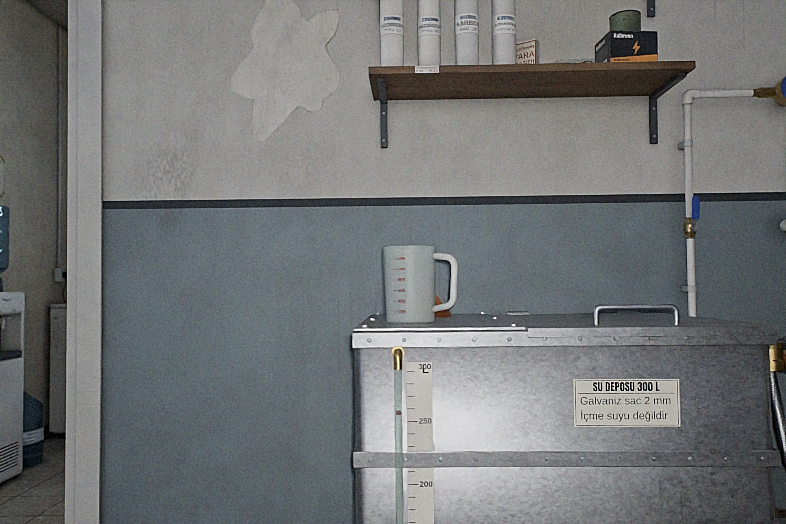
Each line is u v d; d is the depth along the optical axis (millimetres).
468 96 1783
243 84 1821
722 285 1781
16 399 3180
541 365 1187
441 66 1582
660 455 1174
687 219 1736
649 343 1181
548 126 1804
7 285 3636
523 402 1186
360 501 1189
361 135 1812
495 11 1646
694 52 1804
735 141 1794
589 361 1186
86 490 1780
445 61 1815
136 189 1818
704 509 1174
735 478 1175
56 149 4156
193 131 1821
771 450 1173
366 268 1799
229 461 1788
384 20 1634
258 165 1814
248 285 1804
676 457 1174
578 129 1802
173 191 1816
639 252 1788
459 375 1189
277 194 1811
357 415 1199
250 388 1794
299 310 1799
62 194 4221
